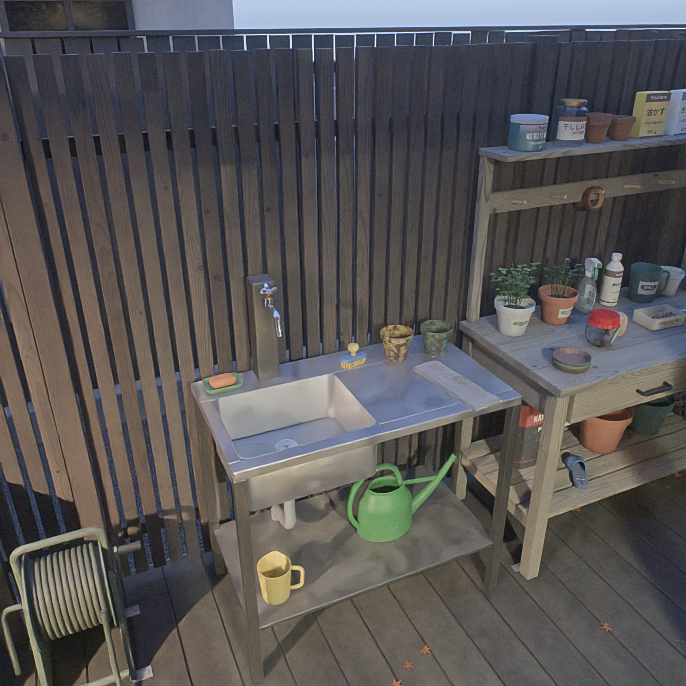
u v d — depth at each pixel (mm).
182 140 1769
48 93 1596
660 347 2187
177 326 1986
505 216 2331
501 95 2122
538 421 2398
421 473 2551
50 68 1576
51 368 1856
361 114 1950
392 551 2178
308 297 2134
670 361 2101
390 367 2114
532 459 2474
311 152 1935
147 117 1710
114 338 1919
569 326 2340
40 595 1799
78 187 3342
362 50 1872
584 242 2546
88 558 1887
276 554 2019
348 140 1968
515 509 2332
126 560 2267
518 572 2373
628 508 2677
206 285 3850
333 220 2055
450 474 2778
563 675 1998
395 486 2283
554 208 2411
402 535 2239
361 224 2104
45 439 1961
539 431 2425
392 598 2269
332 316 2202
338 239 2107
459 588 2306
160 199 1810
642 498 2733
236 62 1745
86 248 1783
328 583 2056
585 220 2519
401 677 1996
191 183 1827
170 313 3829
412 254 2233
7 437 1910
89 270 1810
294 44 3492
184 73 3327
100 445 2044
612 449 2561
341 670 2024
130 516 2199
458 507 2372
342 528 2278
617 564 2404
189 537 2340
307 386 2062
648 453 2570
